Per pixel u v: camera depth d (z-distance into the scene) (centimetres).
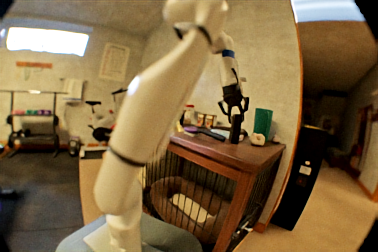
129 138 20.3
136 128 20.0
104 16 153.4
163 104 20.0
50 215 55.2
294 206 71.2
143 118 19.7
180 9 17.5
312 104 441.1
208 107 118.7
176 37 156.0
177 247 39.5
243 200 32.9
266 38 74.4
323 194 111.0
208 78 118.2
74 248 26.4
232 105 51.5
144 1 130.4
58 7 99.5
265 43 75.7
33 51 111.4
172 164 144.1
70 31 157.3
